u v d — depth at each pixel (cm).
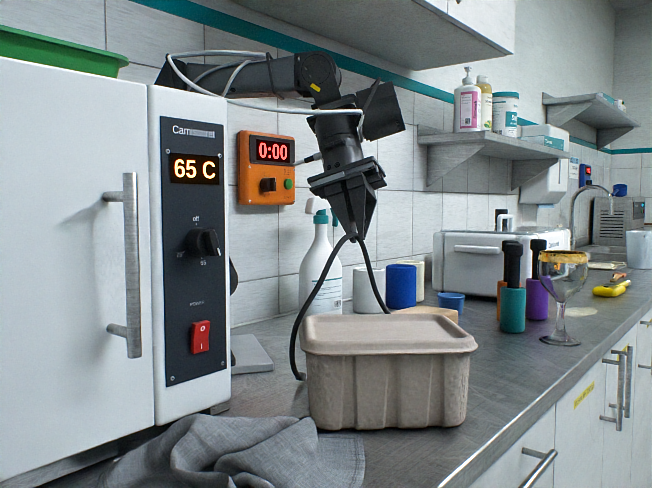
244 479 44.4
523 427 67.0
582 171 317.3
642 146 372.0
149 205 53.1
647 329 169.2
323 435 59.7
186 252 55.9
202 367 58.3
